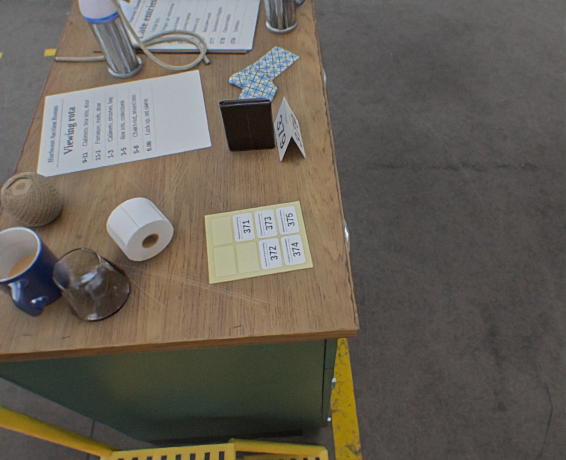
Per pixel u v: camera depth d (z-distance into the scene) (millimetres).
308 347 681
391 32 2409
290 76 896
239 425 1178
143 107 863
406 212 1794
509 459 1321
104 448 931
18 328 634
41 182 686
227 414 1053
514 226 1741
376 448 1349
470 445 1344
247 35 963
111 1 795
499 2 2516
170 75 910
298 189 746
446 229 1745
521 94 2123
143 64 932
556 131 1992
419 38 2373
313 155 784
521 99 2106
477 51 2300
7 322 640
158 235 663
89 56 953
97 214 734
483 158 1926
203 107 858
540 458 1319
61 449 1380
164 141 814
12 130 2121
